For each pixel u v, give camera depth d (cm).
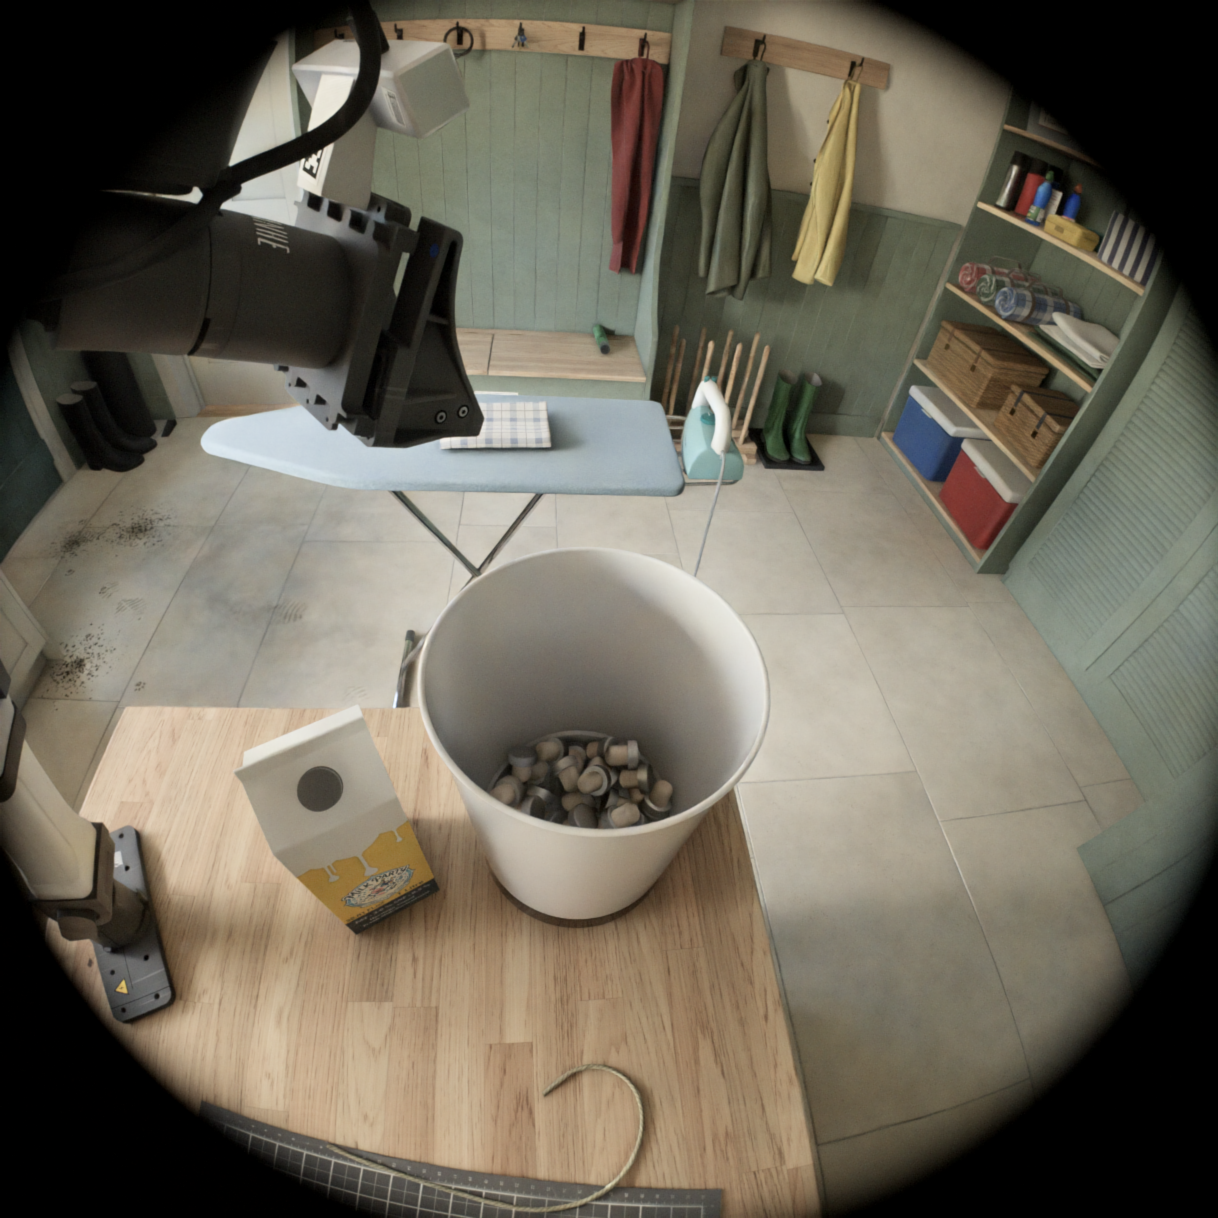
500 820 34.6
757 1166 41.1
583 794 58.8
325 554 214.0
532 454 115.4
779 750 174.1
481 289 245.3
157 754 61.0
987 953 135.6
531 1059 45.9
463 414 30.9
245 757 38.9
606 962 52.1
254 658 178.4
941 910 143.3
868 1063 117.4
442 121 18.2
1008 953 135.6
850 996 127.7
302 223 23.3
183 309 17.5
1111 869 142.2
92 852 39.6
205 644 179.8
